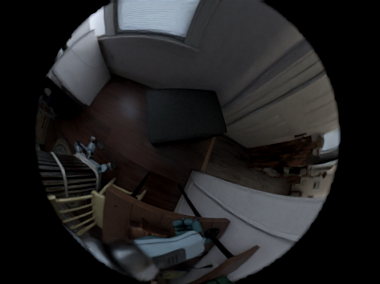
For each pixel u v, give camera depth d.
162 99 0.613
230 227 0.234
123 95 0.937
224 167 1.096
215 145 1.123
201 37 0.357
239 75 0.525
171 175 0.915
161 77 0.857
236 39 0.290
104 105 0.839
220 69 0.556
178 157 0.975
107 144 0.782
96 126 0.767
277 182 1.449
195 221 0.104
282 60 0.212
